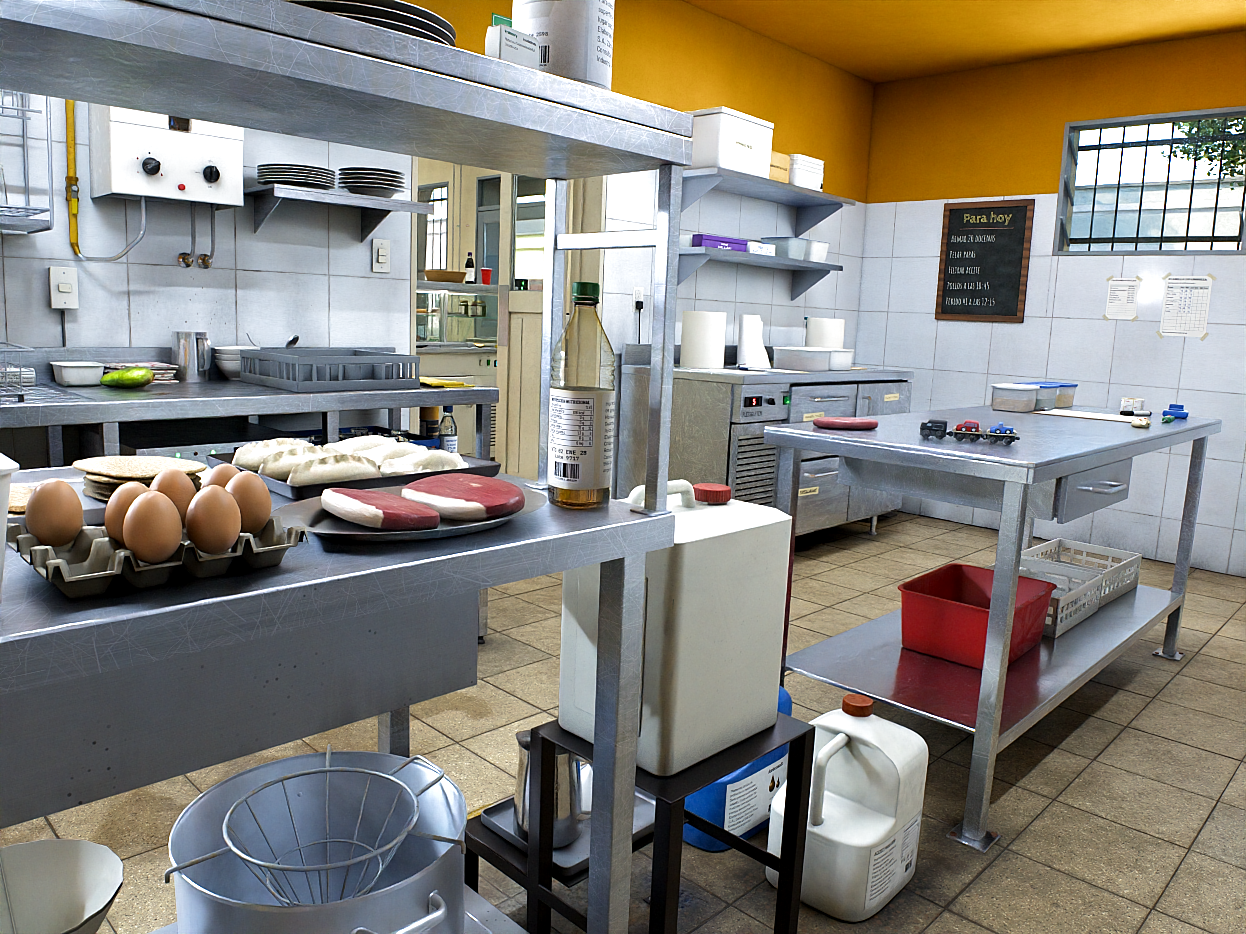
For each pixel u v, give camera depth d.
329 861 1.339
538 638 3.131
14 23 0.550
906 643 2.470
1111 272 4.592
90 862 1.067
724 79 4.449
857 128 5.364
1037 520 4.974
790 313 5.122
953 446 1.976
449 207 8.587
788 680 2.844
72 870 1.068
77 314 2.574
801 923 1.671
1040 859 1.898
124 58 0.631
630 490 4.193
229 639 0.704
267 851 1.287
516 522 0.993
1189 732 2.542
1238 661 3.132
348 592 0.775
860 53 4.838
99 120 2.440
